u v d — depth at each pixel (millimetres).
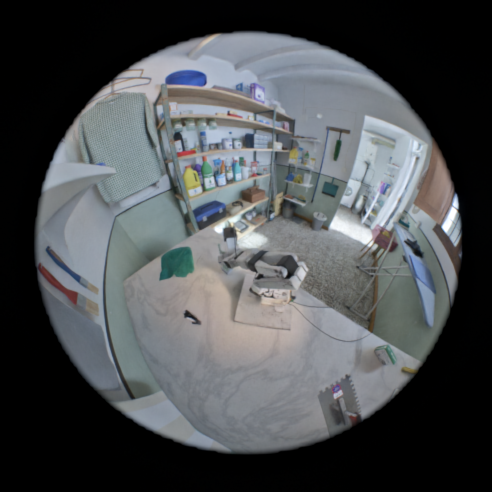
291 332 305
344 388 133
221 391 178
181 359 236
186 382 184
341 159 1252
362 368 161
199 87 404
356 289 1168
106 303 224
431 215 315
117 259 473
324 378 180
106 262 348
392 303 652
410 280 530
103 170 114
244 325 330
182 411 106
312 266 1498
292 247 1773
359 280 1255
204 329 316
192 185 904
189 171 829
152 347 243
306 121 1204
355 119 742
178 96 438
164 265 498
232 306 378
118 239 606
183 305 371
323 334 284
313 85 713
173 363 221
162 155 776
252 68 556
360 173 2475
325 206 1875
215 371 222
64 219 91
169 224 1212
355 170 2545
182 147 768
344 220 2386
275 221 2295
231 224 1797
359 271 1360
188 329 310
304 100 977
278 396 164
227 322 337
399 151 1006
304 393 158
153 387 134
